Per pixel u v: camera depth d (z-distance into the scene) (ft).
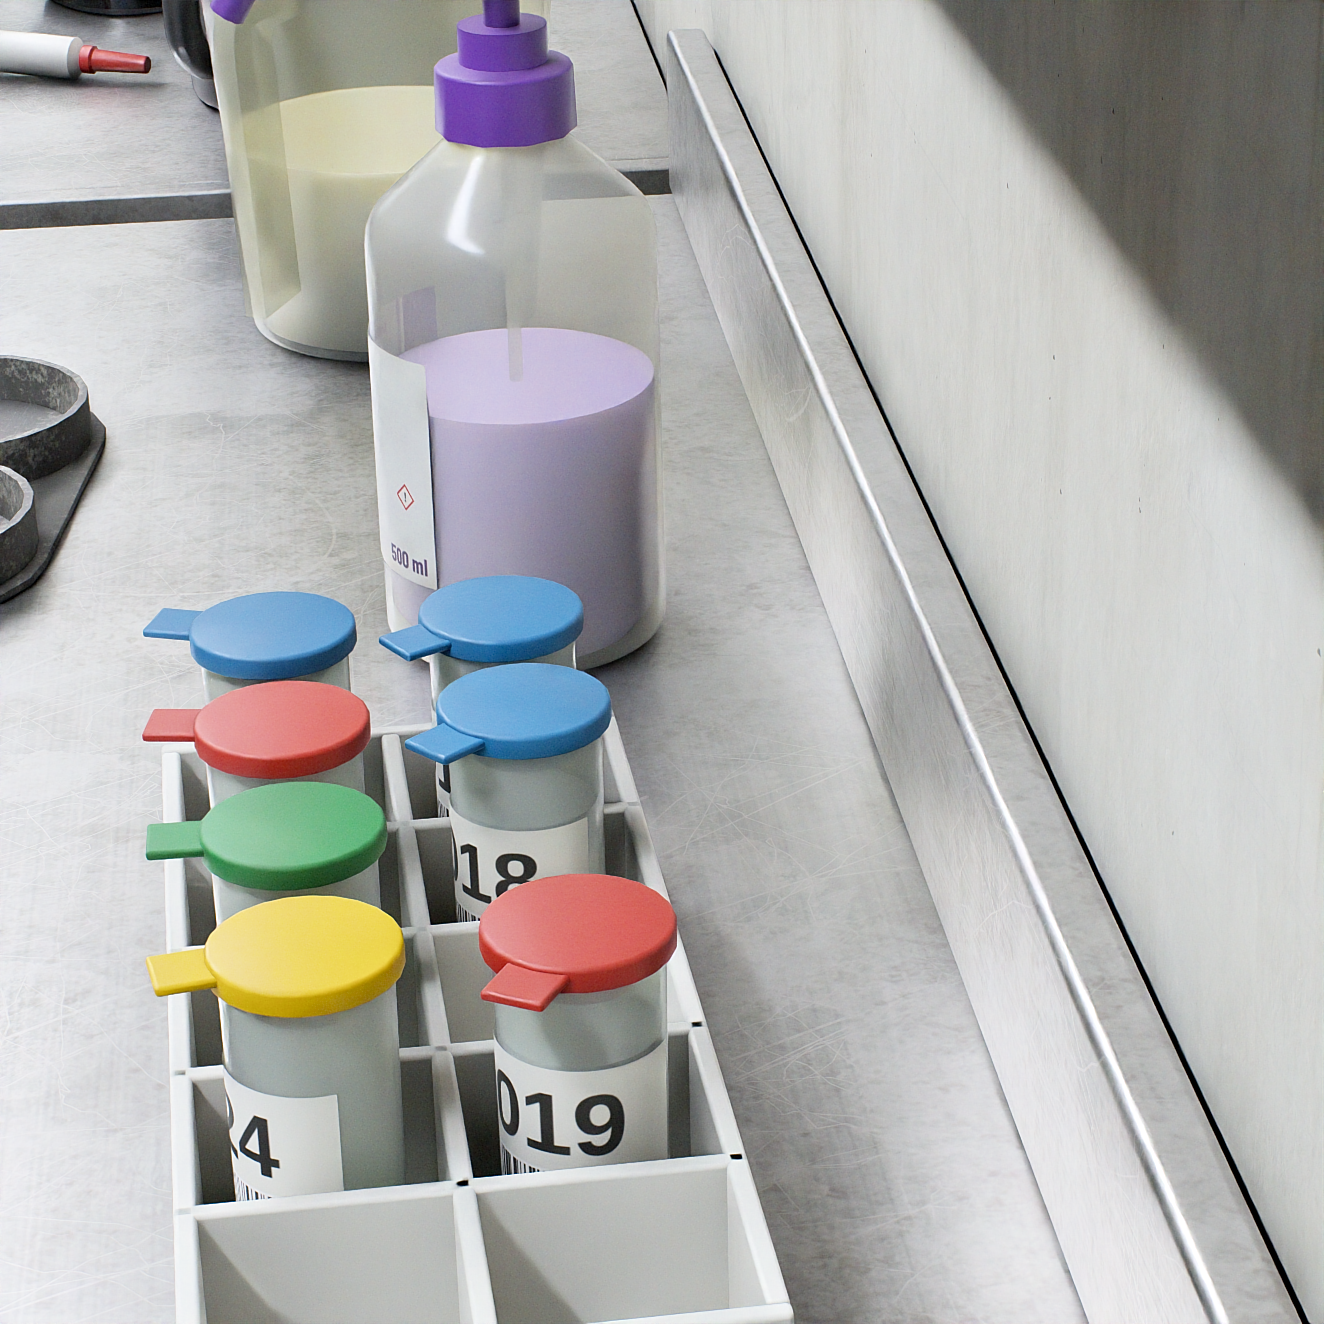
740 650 2.905
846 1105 2.262
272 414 3.435
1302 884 1.705
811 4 3.191
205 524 3.181
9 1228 2.155
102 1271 2.111
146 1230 2.150
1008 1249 2.110
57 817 2.658
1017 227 2.304
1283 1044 1.761
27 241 3.956
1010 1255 2.105
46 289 3.800
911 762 2.547
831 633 2.932
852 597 2.793
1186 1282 1.768
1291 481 1.677
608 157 4.203
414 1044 2.249
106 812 2.663
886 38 2.784
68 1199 2.183
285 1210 1.939
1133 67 1.946
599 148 4.238
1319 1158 1.707
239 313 3.713
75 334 3.663
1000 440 2.413
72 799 2.685
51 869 2.582
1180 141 1.850
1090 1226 2.003
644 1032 2.006
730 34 3.831
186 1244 1.907
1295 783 1.706
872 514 2.670
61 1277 2.106
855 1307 2.060
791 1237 2.127
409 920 2.242
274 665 2.310
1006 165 2.327
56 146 4.299
